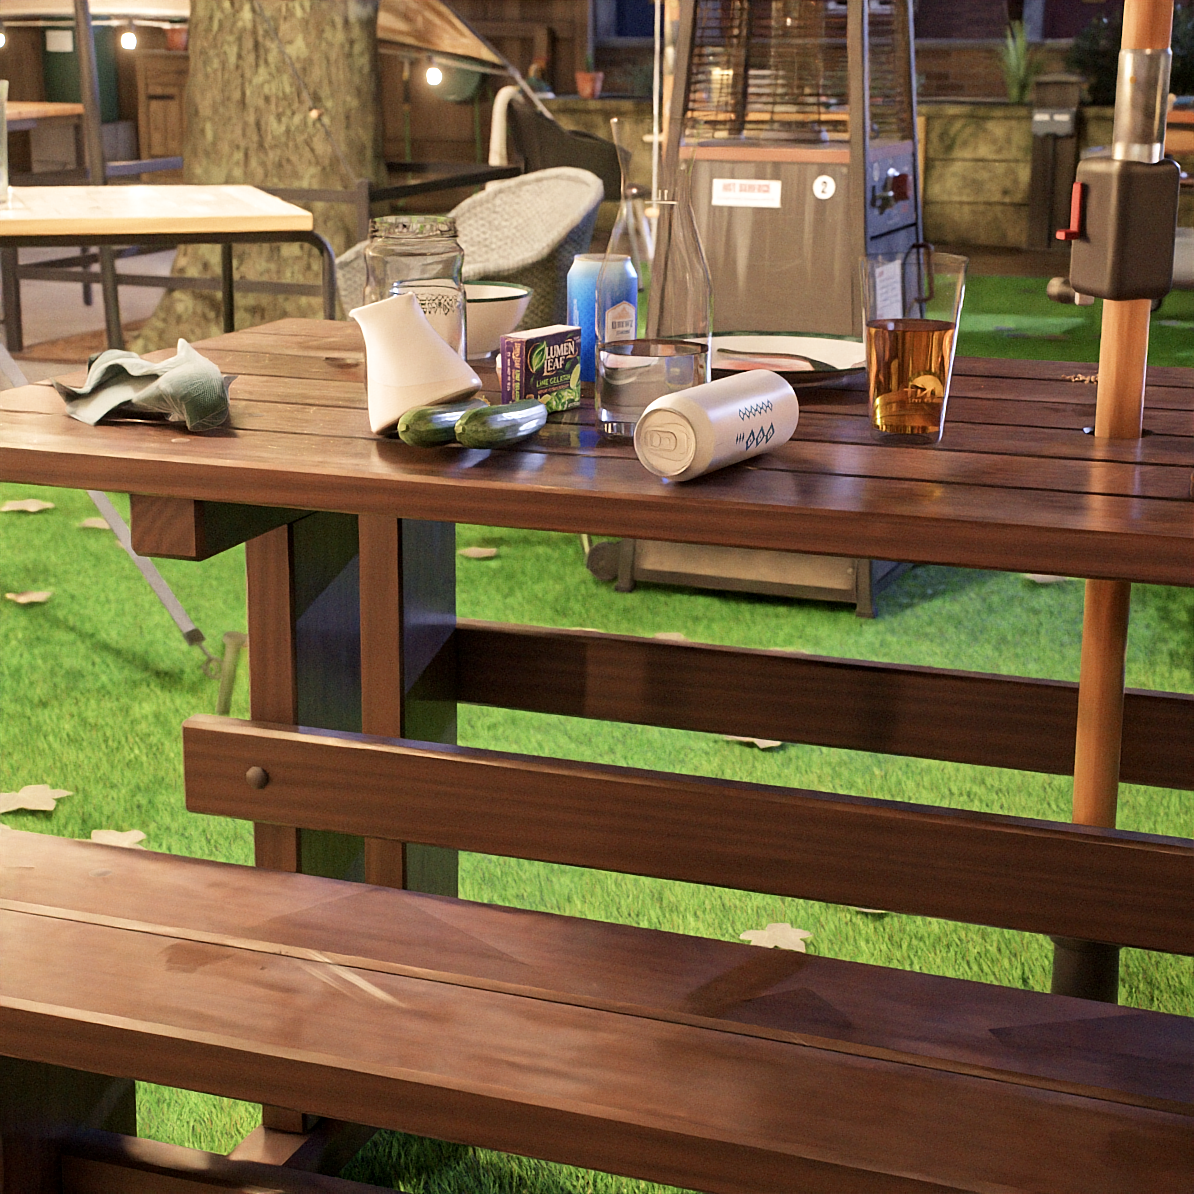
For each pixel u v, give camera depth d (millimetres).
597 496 1683
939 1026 1514
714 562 4361
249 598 2047
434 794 1992
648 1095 1416
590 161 8499
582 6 12228
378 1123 1460
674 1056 1468
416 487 1734
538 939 1648
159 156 12701
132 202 4348
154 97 12629
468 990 1564
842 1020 1521
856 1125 1381
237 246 7379
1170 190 1862
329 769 2023
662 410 1694
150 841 3097
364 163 7488
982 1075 1455
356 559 2148
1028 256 10518
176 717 3674
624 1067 1453
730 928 2832
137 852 1814
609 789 1931
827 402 2068
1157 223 1865
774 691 2289
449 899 1721
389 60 12749
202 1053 1499
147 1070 1519
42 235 4037
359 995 1556
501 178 7767
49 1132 1705
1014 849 1817
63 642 4090
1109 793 1988
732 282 4265
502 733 3600
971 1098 1417
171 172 12700
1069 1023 1521
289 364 2270
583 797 1941
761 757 3465
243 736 2047
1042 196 10726
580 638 2354
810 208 4187
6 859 1800
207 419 1907
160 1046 1510
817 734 2283
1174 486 1710
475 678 2404
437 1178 2211
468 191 12755
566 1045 1483
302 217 4142
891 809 1850
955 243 11039
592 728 3611
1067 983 2026
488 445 1799
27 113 7991
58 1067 1708
